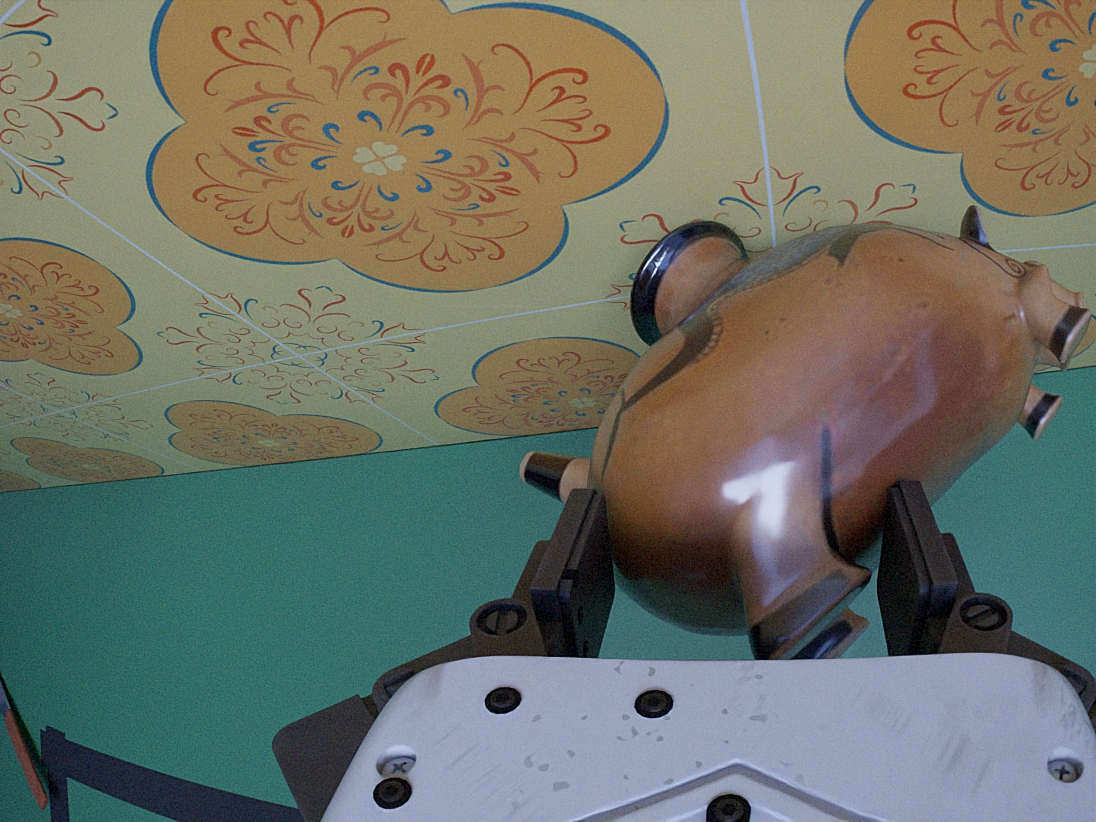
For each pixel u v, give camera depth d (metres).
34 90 0.145
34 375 0.334
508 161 0.201
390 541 0.453
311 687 0.438
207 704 0.460
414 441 0.455
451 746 0.081
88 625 0.527
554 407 0.399
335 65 0.159
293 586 0.466
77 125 0.163
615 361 0.340
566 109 0.180
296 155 0.192
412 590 0.437
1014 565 0.324
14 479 0.577
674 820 0.066
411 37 0.153
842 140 0.186
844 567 0.136
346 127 0.182
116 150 0.177
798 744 0.072
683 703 0.082
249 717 0.445
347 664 0.435
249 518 0.497
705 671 0.086
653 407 0.157
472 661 0.095
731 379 0.148
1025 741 0.062
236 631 0.471
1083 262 0.233
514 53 0.160
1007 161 0.183
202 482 0.524
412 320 0.297
